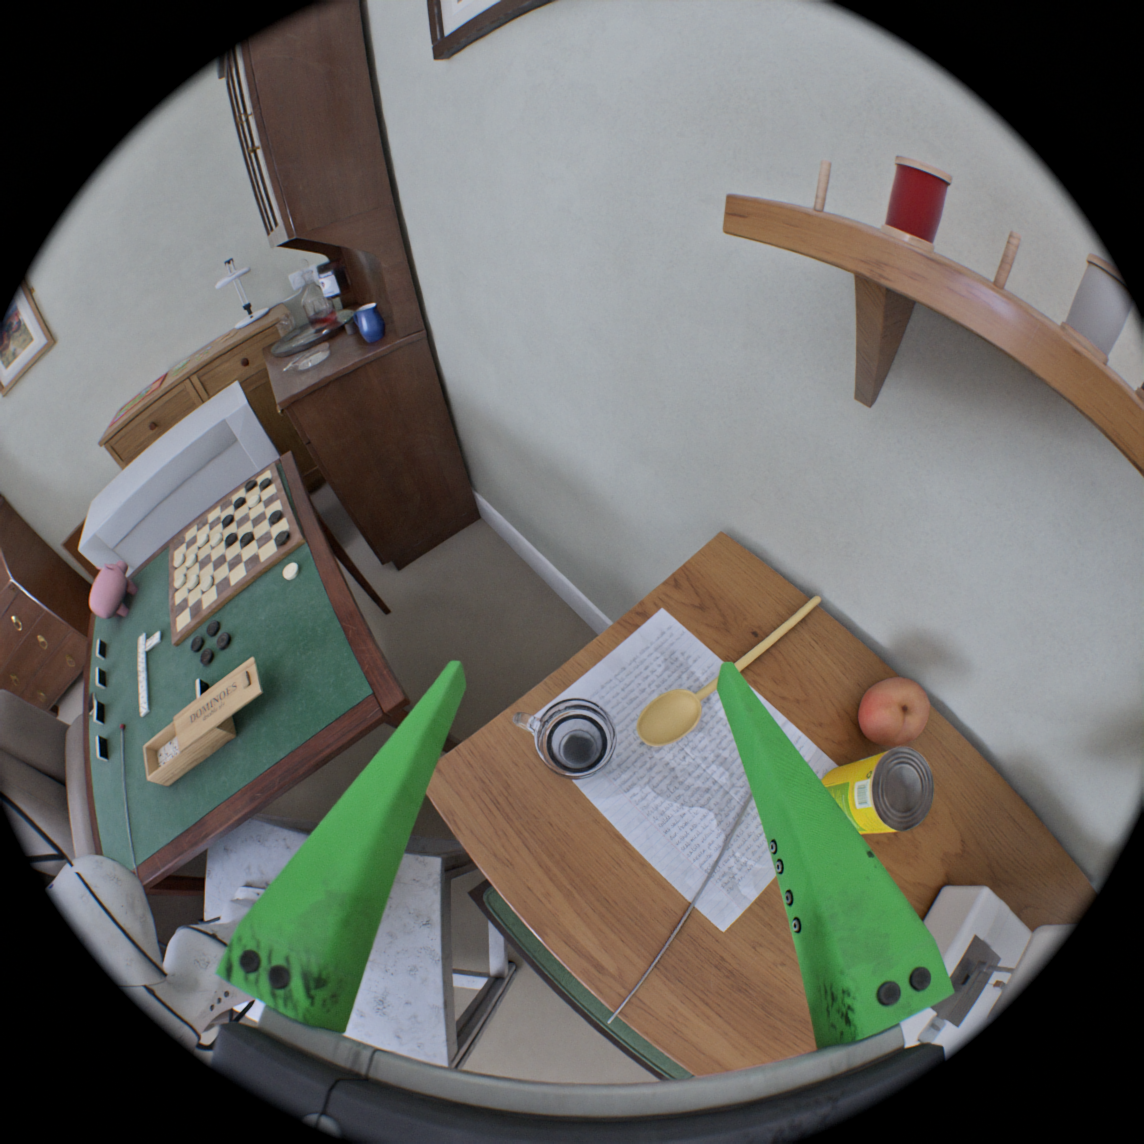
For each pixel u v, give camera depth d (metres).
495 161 0.410
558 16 0.168
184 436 0.859
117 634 0.509
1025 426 0.172
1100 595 0.148
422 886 0.418
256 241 1.076
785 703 0.387
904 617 0.370
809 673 0.404
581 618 1.296
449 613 1.328
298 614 0.531
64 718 0.948
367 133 0.472
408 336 0.911
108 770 0.339
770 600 0.465
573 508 0.923
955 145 0.087
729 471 0.490
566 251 0.455
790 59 0.115
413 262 0.798
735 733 0.101
